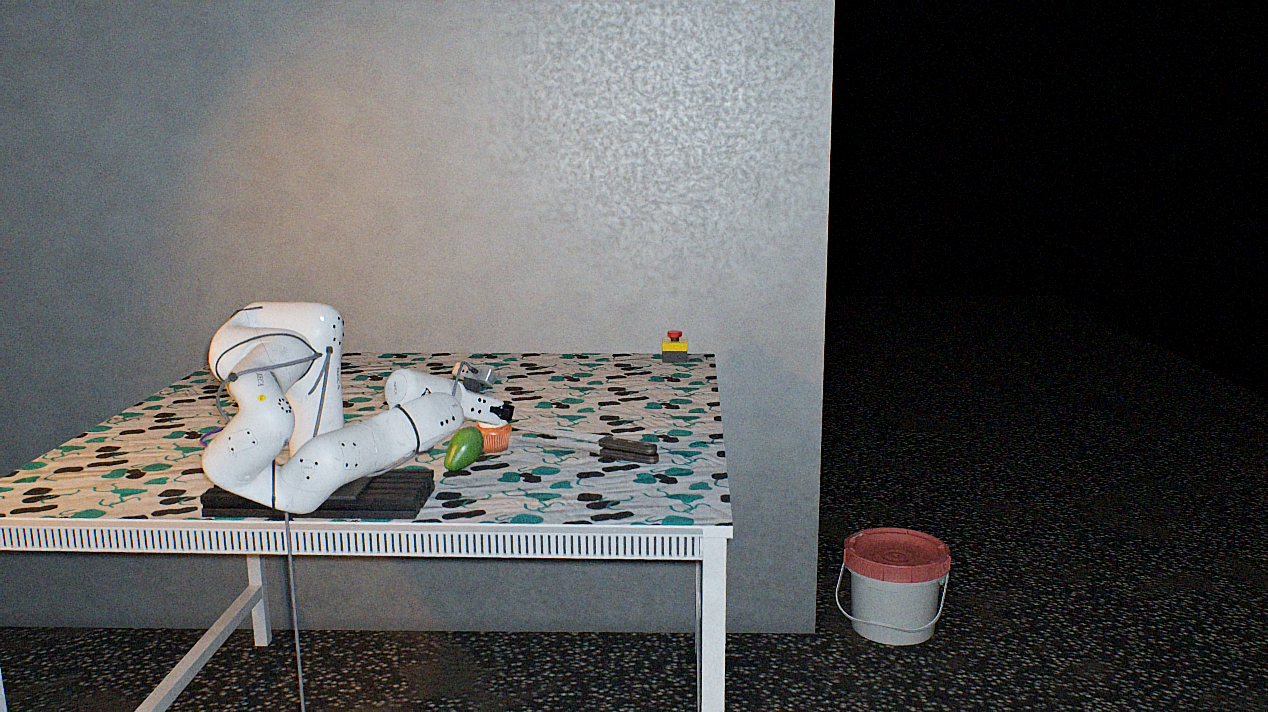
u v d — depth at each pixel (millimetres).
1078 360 6981
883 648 3321
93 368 3292
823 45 3022
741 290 3181
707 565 1862
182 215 3180
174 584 3441
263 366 1662
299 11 3043
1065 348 7323
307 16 3046
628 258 3170
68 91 3111
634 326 3214
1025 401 6038
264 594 3292
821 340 3206
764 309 3191
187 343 3265
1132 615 3515
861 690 3084
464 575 3405
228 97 3101
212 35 3065
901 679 3141
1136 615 3515
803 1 2998
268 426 1579
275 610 3451
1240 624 3445
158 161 3147
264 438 1586
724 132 3083
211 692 3092
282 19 3049
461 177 3132
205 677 3174
